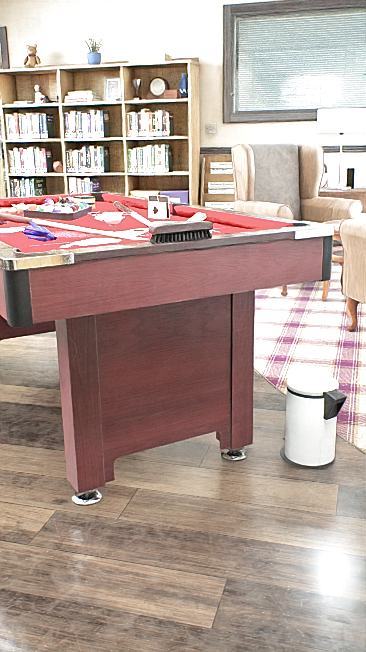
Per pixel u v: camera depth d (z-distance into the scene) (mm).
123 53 5873
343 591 1559
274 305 4202
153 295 1687
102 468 1924
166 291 1703
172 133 5753
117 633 1439
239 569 1645
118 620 1478
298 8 5374
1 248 1641
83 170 5989
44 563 1682
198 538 1776
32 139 6005
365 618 1470
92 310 1612
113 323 1833
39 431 2450
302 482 2054
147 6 5700
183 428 2045
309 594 1550
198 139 5832
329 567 1646
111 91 5863
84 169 5969
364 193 5230
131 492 2014
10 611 1512
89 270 1582
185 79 5640
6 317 1575
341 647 1388
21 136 6059
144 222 2330
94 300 1608
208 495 1989
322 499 1956
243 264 1804
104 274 1605
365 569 1636
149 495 1995
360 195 5248
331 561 1669
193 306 1952
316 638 1414
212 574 1628
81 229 2164
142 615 1492
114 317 1830
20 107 6045
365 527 1812
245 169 4571
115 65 5585
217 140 5859
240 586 1583
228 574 1627
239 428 2149
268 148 4779
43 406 2680
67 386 1834
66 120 5888
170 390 1985
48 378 2996
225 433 2135
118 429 1928
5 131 6078
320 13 5392
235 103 5782
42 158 6062
